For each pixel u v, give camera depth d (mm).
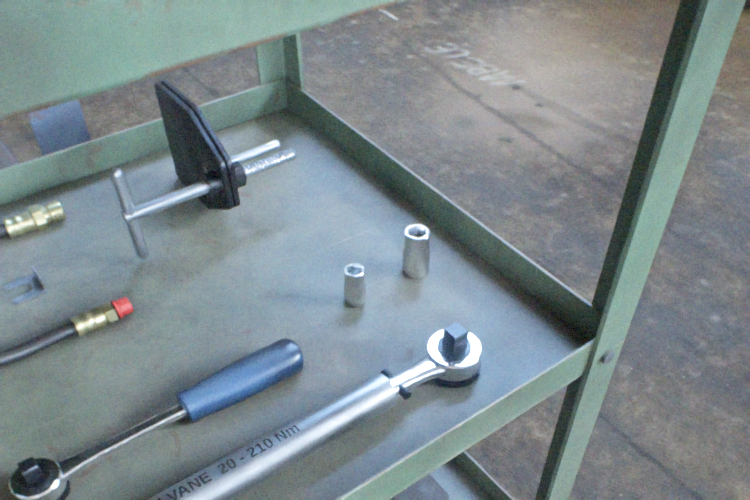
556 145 1540
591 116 1620
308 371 523
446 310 568
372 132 1554
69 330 528
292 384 515
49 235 613
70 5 174
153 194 654
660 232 456
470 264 605
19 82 177
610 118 1617
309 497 455
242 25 203
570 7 1987
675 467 1016
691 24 377
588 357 518
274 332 548
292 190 664
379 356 535
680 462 1022
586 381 534
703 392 1107
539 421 1062
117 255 599
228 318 556
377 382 480
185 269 590
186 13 192
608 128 1589
